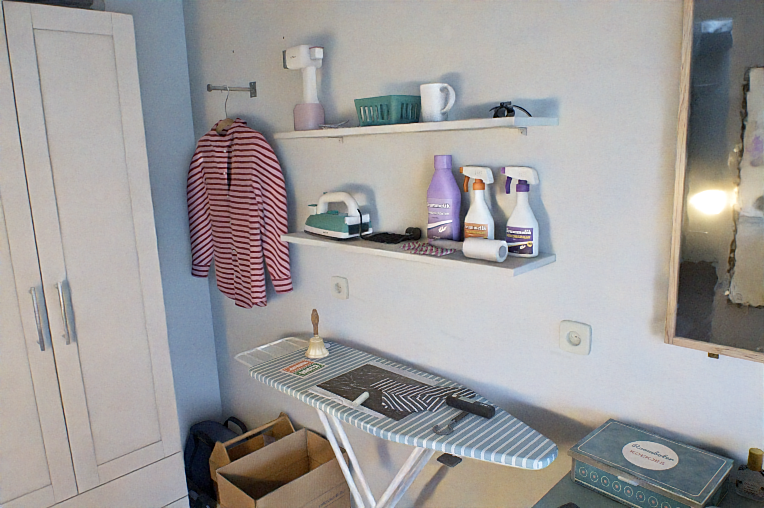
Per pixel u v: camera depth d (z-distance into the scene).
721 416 1.200
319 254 2.100
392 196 1.787
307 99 1.788
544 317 1.473
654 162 1.215
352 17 1.780
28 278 1.645
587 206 1.340
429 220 1.577
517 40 1.395
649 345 1.289
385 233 1.813
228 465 2.048
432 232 1.568
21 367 1.663
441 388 1.574
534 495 1.588
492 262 1.346
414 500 1.954
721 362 1.184
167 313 2.622
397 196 1.772
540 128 1.392
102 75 1.739
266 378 1.708
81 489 1.820
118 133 1.795
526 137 1.423
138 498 1.968
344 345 2.085
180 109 2.558
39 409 1.704
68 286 1.736
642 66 1.199
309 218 1.885
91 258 1.778
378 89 1.753
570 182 1.360
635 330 1.306
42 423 1.714
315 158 2.024
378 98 1.526
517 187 1.373
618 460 1.161
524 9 1.368
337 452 1.758
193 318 2.722
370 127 1.513
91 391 1.821
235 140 2.094
